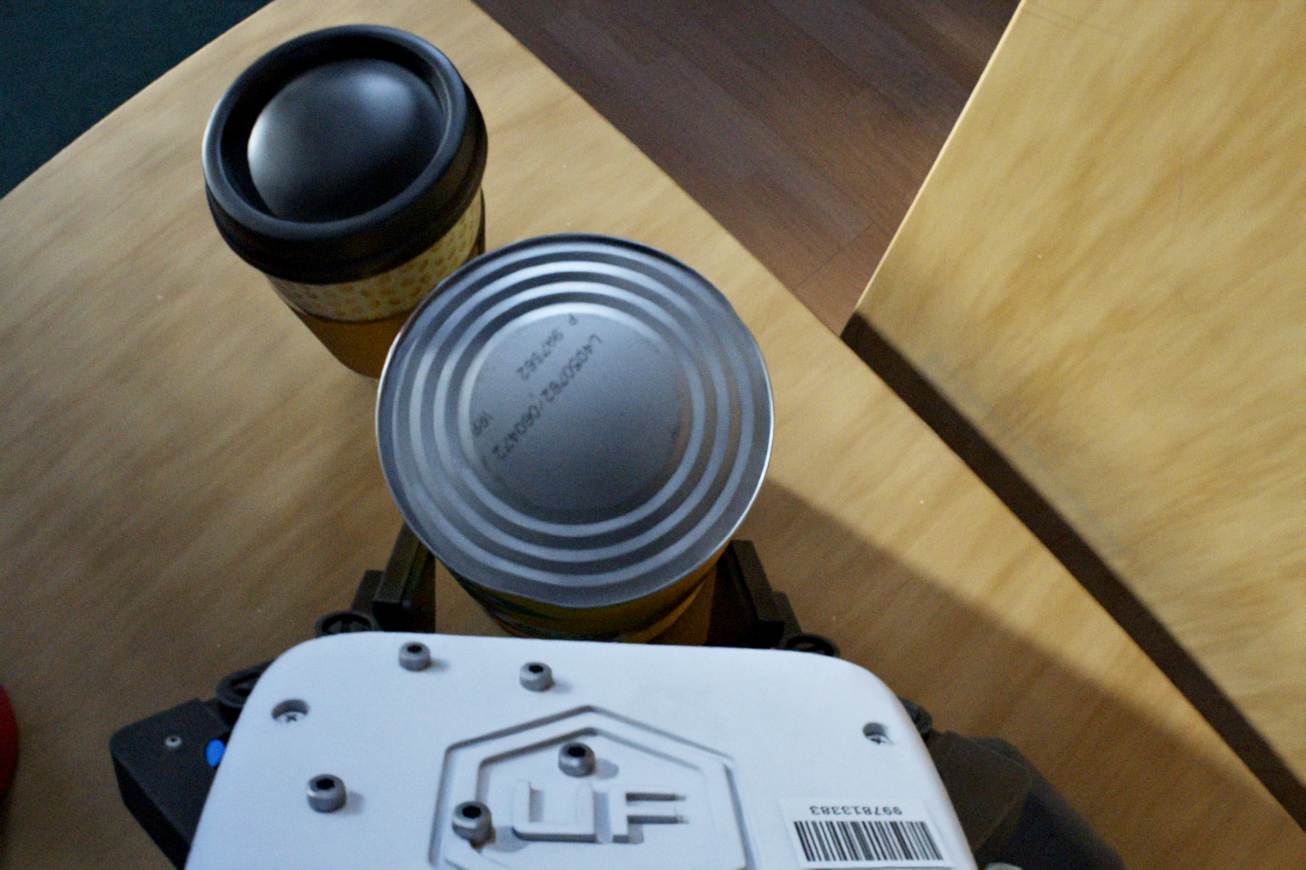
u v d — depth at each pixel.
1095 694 0.266
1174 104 0.177
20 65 1.375
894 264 0.304
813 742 0.125
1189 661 0.311
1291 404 0.202
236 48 0.324
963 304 0.288
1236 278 0.193
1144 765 0.260
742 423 0.180
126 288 0.289
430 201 0.184
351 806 0.103
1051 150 0.216
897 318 0.324
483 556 0.168
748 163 1.383
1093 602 0.276
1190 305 0.211
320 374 0.284
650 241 0.306
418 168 0.188
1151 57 0.174
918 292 0.304
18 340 0.280
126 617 0.254
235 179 0.186
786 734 0.126
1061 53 0.192
